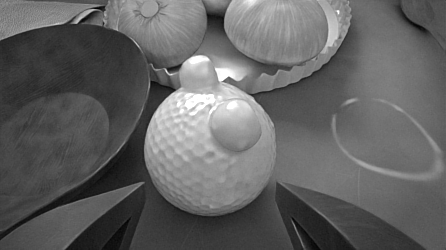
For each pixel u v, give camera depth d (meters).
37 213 0.132
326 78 0.259
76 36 0.275
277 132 0.217
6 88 0.253
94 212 0.082
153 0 0.266
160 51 0.260
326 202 0.086
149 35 0.258
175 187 0.139
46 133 0.227
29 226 0.073
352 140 0.203
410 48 0.279
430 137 0.197
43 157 0.207
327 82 0.255
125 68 0.248
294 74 0.249
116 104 0.240
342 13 0.320
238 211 0.169
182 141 0.142
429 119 0.209
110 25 0.340
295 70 0.245
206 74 0.164
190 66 0.167
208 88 0.163
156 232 0.161
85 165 0.202
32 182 0.190
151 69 0.261
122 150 0.164
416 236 0.157
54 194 0.177
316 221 0.081
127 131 0.198
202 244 0.154
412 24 0.312
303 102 0.239
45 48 0.274
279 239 0.153
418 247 0.070
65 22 0.326
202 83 0.163
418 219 0.162
